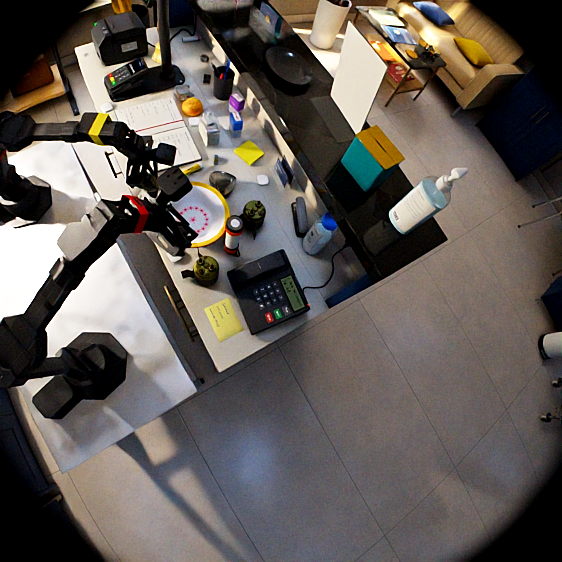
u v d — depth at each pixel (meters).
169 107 0.990
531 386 1.958
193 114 0.998
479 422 1.769
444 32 2.399
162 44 0.901
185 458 1.344
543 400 1.953
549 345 1.991
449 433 1.698
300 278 0.926
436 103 2.656
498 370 1.921
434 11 2.313
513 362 1.975
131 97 0.973
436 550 1.463
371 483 1.508
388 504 1.492
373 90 0.584
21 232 0.909
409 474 1.568
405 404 1.687
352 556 1.368
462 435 1.715
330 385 1.616
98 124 0.621
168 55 0.947
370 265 0.636
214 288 0.852
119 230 0.449
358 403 1.623
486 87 2.235
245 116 1.066
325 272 0.954
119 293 0.938
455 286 2.033
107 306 0.917
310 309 0.904
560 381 1.933
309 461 1.472
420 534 1.476
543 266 2.366
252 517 1.330
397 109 2.465
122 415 0.838
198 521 1.270
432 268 2.027
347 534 1.399
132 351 0.898
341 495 1.455
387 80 2.310
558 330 2.095
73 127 0.616
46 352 0.470
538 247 2.421
